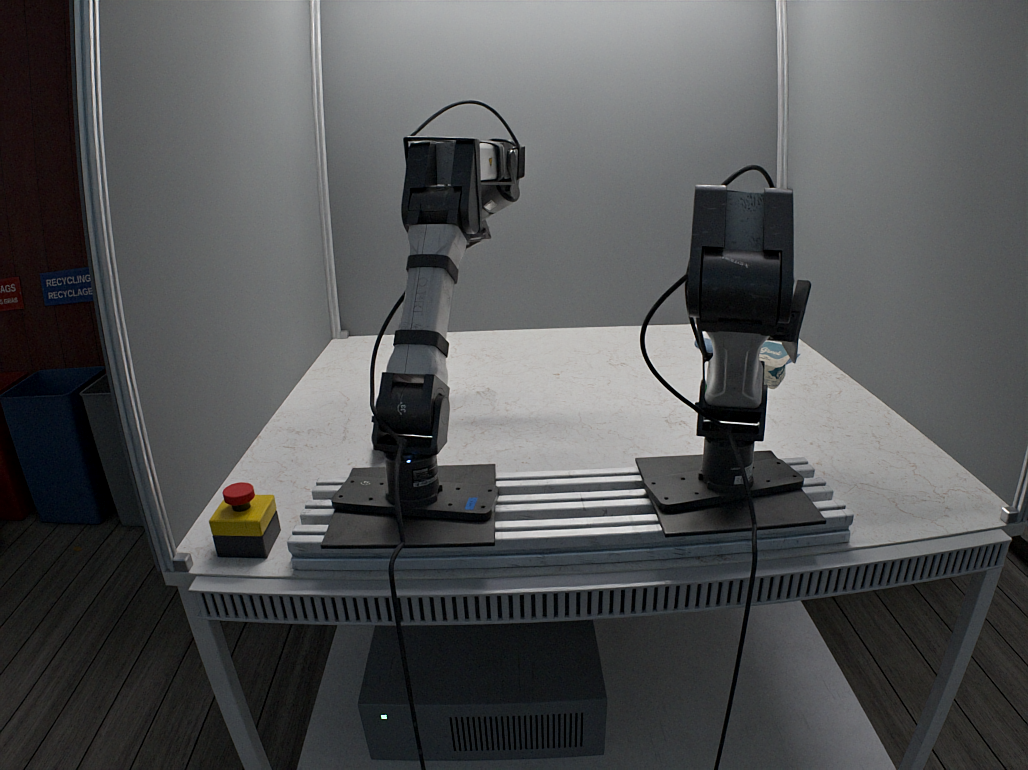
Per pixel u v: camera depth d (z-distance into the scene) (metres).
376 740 1.164
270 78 1.222
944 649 1.640
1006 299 0.838
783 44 1.517
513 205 1.653
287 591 0.755
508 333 1.725
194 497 0.896
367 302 1.720
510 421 1.205
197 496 0.906
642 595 0.764
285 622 0.764
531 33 1.519
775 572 0.763
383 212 1.648
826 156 1.392
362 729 1.258
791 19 1.467
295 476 1.023
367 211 1.646
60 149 2.292
